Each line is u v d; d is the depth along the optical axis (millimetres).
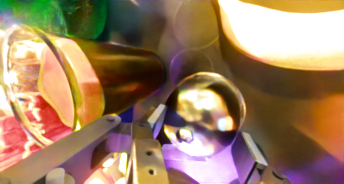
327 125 133
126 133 89
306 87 134
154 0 178
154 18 183
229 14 129
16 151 1407
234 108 124
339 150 134
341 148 133
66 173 61
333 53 99
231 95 134
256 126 158
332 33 97
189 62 175
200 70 171
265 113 151
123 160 185
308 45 102
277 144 153
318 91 131
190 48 171
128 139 89
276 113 147
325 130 135
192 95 121
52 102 125
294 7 127
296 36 104
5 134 1397
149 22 187
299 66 111
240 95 149
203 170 198
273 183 74
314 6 122
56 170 54
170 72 189
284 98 142
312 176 146
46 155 58
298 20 105
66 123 121
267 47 114
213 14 153
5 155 1352
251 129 160
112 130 84
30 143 1020
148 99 214
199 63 170
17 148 1427
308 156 144
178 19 170
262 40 114
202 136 114
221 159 183
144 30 193
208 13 155
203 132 113
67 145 65
